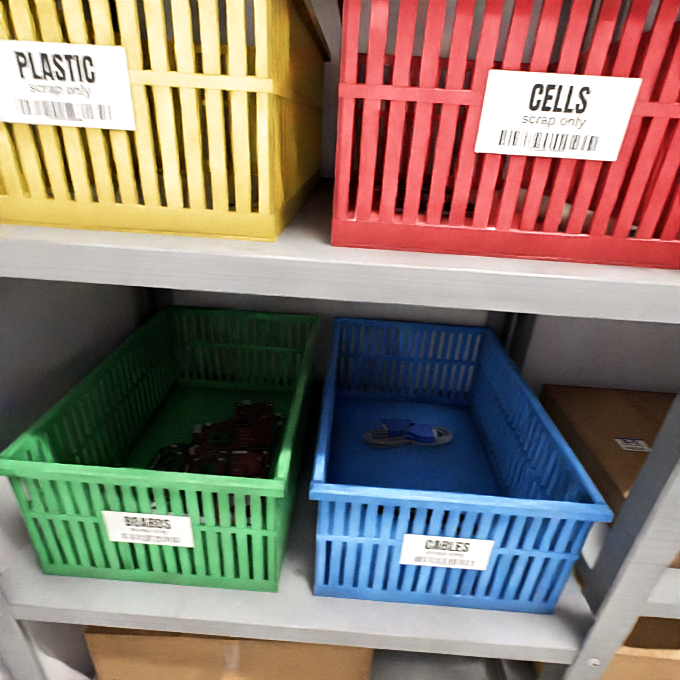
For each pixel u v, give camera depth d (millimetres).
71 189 414
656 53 250
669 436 422
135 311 804
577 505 406
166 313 766
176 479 407
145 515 439
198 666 619
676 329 817
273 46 261
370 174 286
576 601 499
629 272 291
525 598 473
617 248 300
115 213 305
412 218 297
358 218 299
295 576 507
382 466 676
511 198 288
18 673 518
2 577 486
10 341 509
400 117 270
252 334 791
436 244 304
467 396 830
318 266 279
